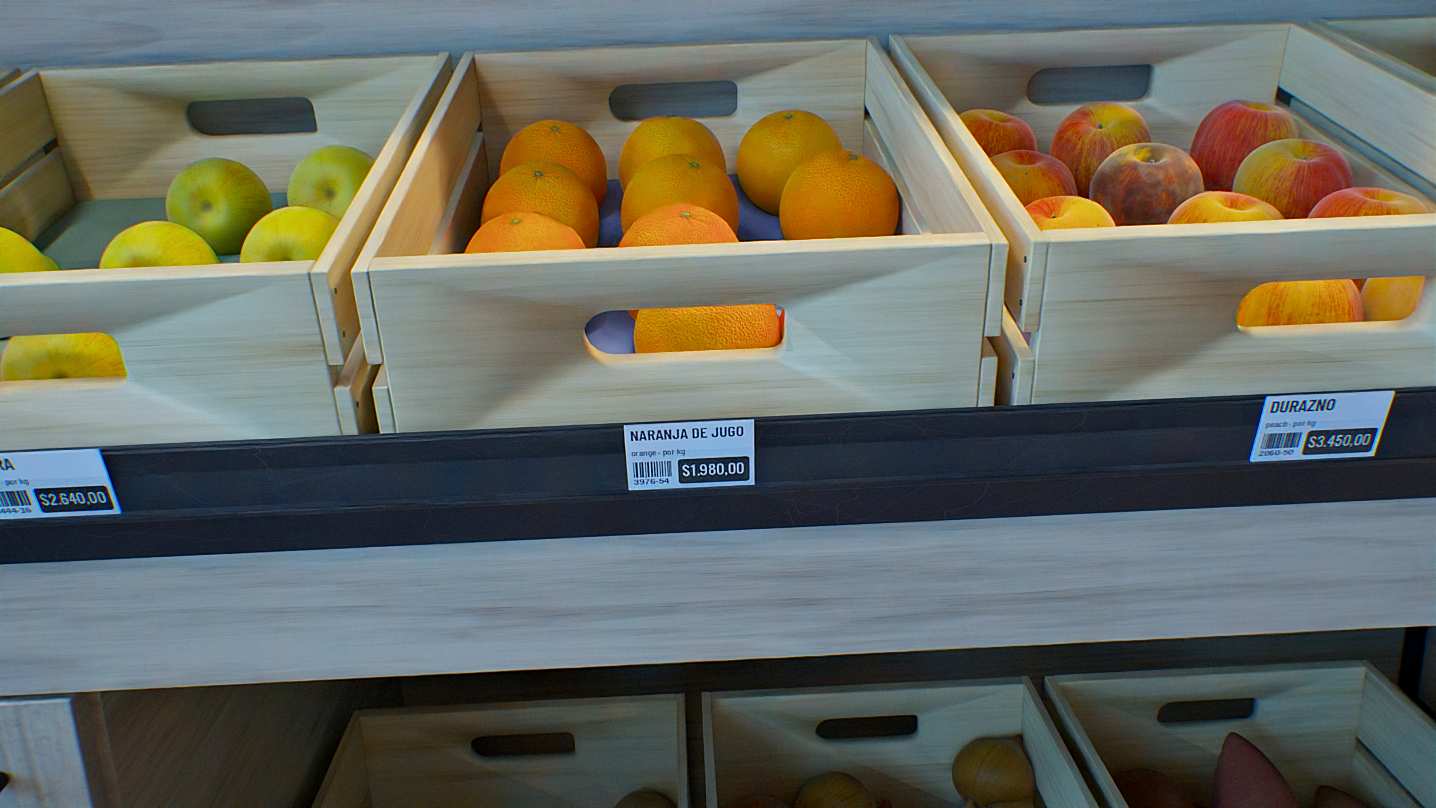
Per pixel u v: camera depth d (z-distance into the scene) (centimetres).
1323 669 114.5
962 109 93.7
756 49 90.9
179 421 60.1
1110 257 57.9
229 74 90.2
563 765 114.8
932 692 113.8
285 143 92.8
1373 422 61.6
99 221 92.5
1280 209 79.4
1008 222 61.3
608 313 74.1
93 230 91.2
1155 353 60.5
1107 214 72.0
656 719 113.7
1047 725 107.2
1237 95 94.0
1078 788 98.7
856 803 106.3
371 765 114.1
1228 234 57.6
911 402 61.3
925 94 79.8
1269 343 60.5
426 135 74.1
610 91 91.9
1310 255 58.3
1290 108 93.5
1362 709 115.6
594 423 61.2
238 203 82.2
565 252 57.7
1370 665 114.8
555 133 85.6
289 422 60.4
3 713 65.9
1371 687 113.9
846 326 59.1
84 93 90.4
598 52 90.5
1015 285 60.5
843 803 106.1
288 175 94.0
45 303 56.9
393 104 91.7
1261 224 58.3
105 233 90.8
